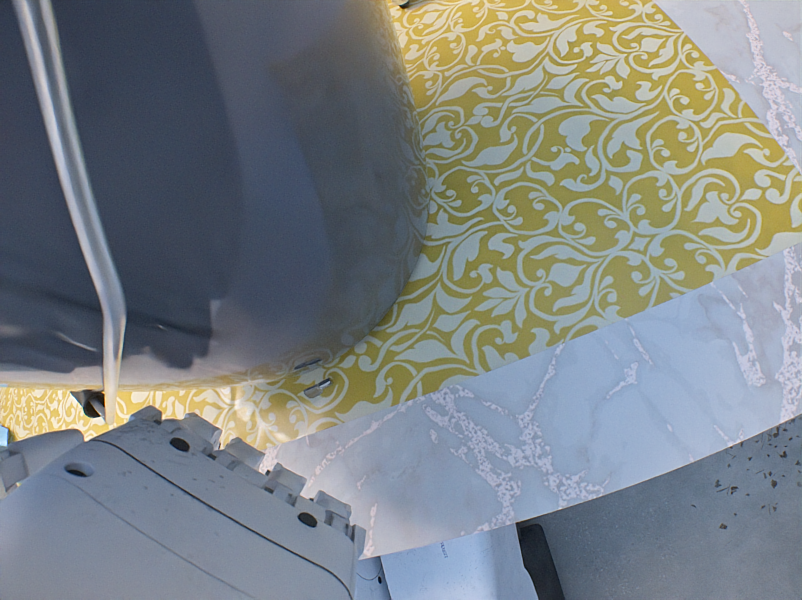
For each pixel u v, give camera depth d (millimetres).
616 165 236
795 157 196
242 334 153
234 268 124
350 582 100
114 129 74
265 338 166
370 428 246
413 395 242
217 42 82
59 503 65
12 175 64
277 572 84
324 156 128
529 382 221
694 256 206
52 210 74
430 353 245
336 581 93
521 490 207
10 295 80
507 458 214
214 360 159
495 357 231
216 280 122
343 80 123
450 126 287
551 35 279
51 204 73
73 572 55
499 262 246
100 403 189
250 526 95
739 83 219
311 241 144
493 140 271
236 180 105
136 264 98
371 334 263
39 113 61
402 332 256
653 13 254
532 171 254
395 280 227
